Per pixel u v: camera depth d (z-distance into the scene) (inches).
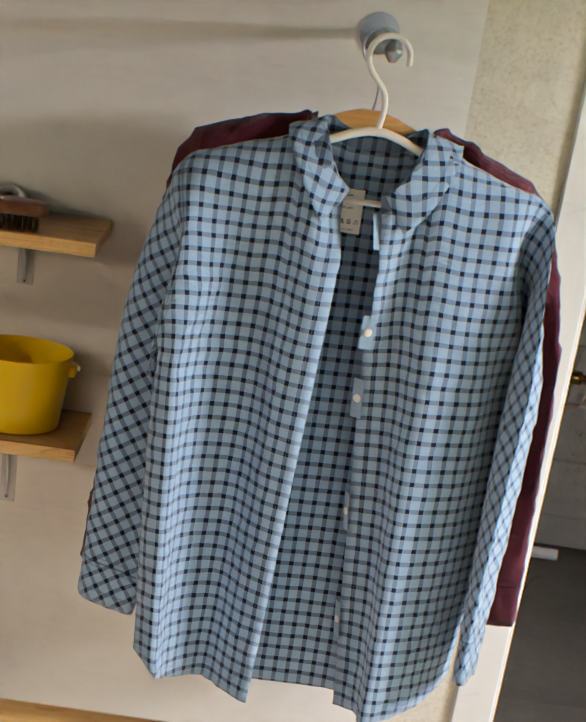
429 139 77.60
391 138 77.82
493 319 80.02
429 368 80.47
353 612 87.71
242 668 88.20
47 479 99.96
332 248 78.94
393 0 87.32
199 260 79.51
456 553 85.75
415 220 77.95
